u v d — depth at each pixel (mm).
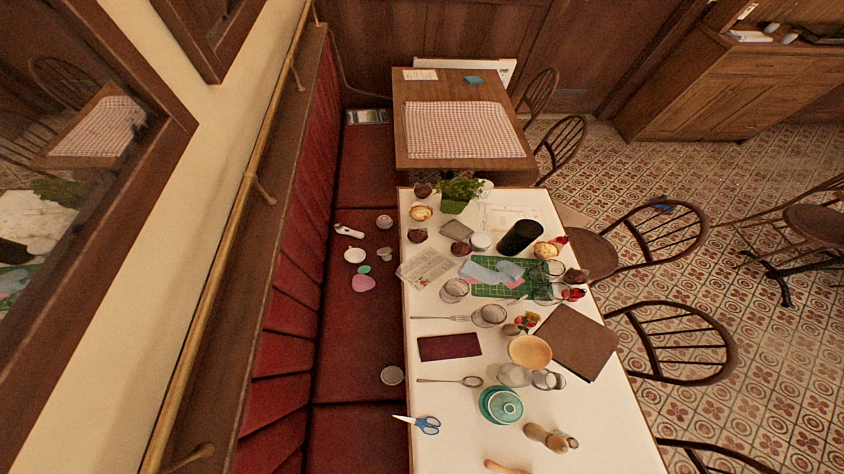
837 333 1768
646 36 2221
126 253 450
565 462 778
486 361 911
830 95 2710
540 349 889
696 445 888
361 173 1724
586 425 827
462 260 1108
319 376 1126
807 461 1404
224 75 734
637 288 1879
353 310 1266
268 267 772
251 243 810
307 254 1119
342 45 2121
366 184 1676
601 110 2815
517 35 2098
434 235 1166
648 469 777
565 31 2165
